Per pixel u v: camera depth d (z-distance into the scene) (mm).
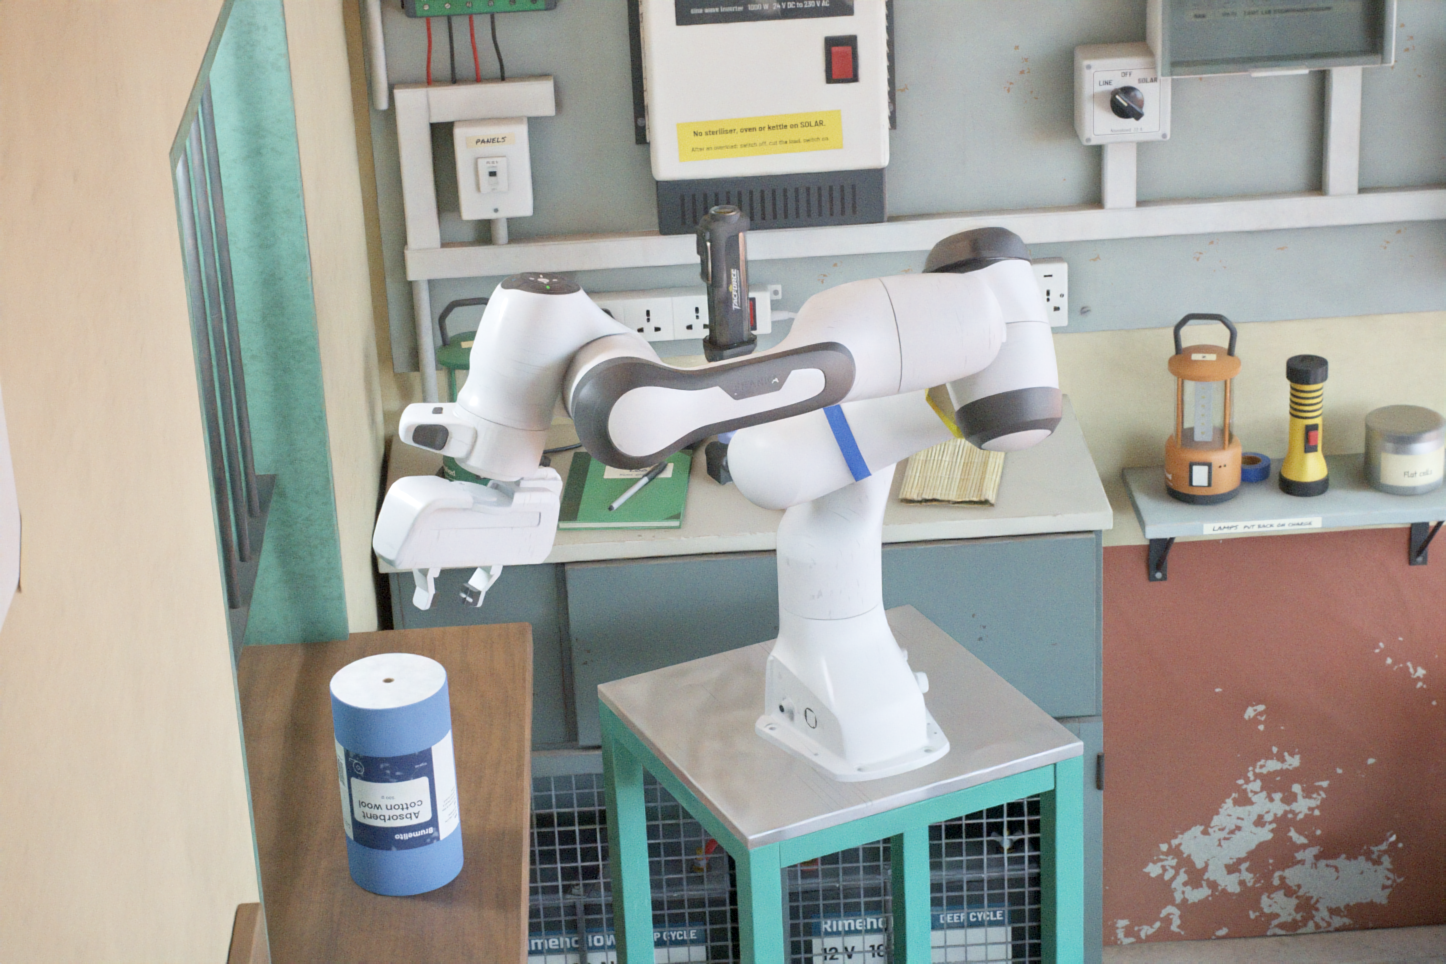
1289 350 4167
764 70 3858
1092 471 3947
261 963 2457
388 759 2952
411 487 2876
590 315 2887
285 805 3181
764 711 3496
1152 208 4034
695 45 3842
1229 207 4037
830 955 4080
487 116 3949
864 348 2906
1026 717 3455
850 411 3236
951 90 3987
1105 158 4005
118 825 1973
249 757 3275
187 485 2356
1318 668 4359
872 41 3849
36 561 1762
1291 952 4486
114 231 2095
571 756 3937
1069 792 3416
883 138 3900
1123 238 4076
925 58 3969
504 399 2872
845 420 3236
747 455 3256
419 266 4025
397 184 4007
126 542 2068
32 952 1687
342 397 3610
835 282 4084
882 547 3843
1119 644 4331
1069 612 3883
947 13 3947
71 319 1916
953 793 3351
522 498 2955
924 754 3373
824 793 3326
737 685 3554
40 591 1768
